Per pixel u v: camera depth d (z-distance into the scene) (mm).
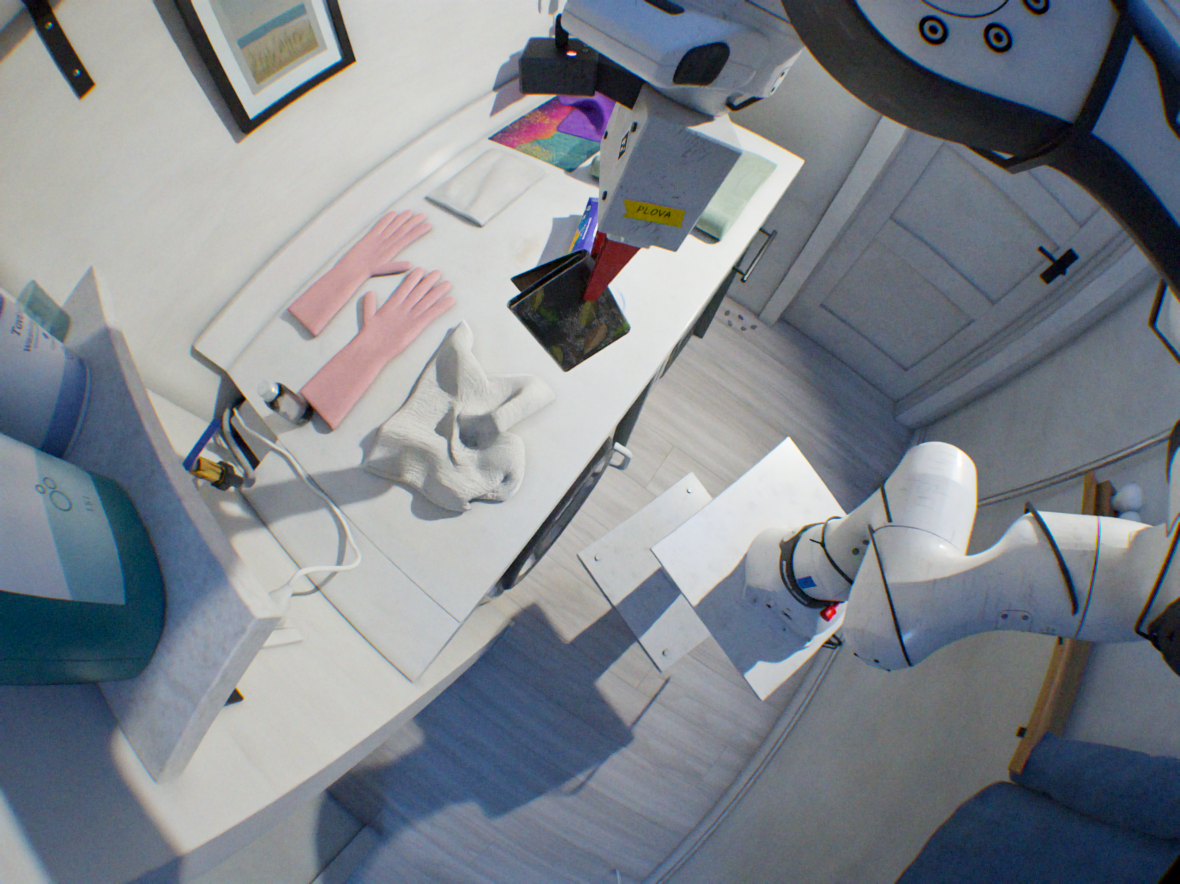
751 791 991
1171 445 108
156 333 464
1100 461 460
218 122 369
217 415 663
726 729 1175
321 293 661
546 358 630
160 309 452
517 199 750
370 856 944
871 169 900
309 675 323
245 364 626
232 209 479
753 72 151
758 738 1157
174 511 152
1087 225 516
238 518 475
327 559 521
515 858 990
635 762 1140
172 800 98
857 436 1547
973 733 485
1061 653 337
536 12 675
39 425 127
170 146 328
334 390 598
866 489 1470
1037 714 312
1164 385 324
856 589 347
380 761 1106
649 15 126
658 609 1317
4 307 92
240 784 150
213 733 169
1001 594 226
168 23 205
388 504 551
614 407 605
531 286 358
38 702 62
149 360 472
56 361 141
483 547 535
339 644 423
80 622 81
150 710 114
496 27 638
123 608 107
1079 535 180
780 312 1602
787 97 905
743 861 741
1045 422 754
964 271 964
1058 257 654
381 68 529
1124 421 445
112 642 97
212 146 385
